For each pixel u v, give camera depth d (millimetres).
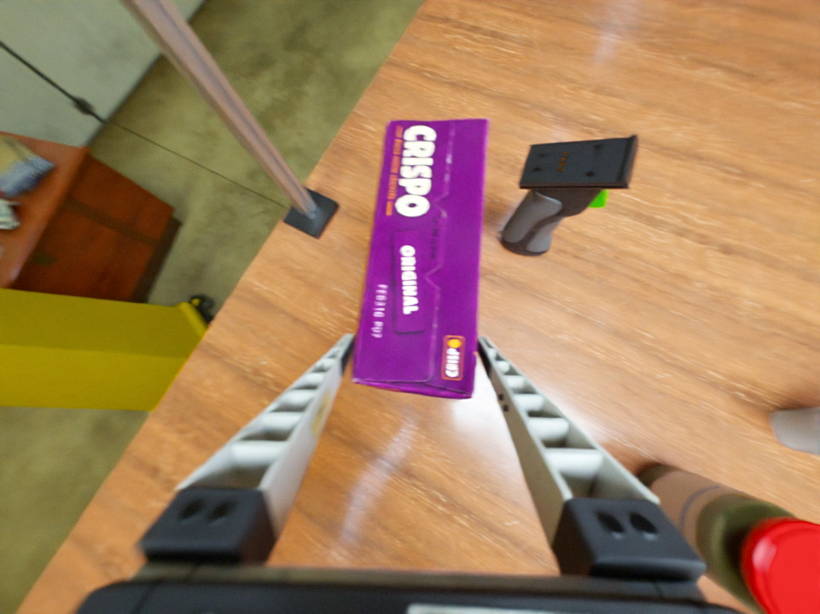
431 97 435
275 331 380
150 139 1493
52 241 937
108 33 1404
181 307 1089
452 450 326
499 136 408
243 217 1330
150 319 928
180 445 361
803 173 352
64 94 1435
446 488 319
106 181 1028
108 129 1539
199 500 66
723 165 365
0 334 586
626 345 331
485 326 353
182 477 352
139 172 1453
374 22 1505
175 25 190
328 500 329
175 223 1325
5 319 612
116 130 1531
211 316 1176
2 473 1183
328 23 1538
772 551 180
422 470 325
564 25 438
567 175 228
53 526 1114
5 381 627
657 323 333
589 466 81
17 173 903
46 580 343
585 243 362
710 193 359
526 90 420
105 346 742
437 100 433
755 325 322
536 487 82
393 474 327
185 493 67
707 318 328
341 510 325
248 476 86
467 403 336
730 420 305
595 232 364
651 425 311
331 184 421
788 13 402
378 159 421
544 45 434
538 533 301
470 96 428
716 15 413
